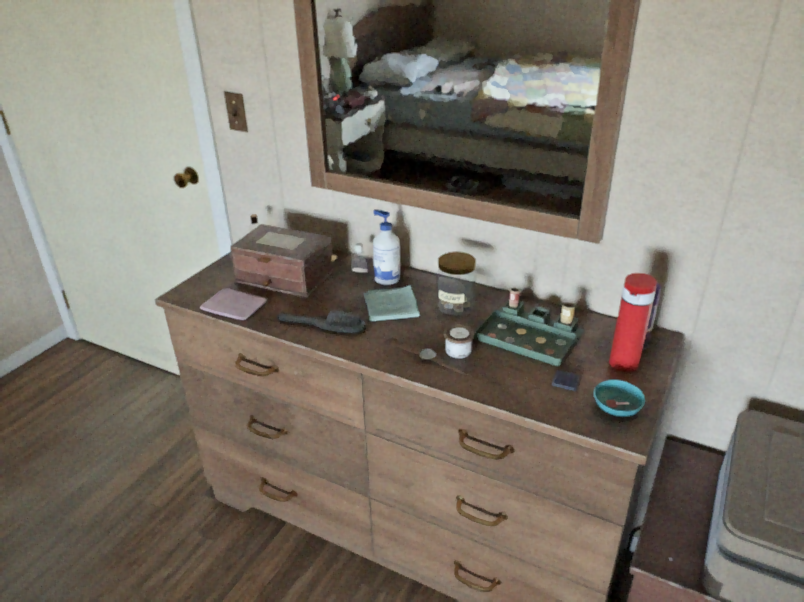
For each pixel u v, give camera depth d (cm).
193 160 214.0
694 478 163.5
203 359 183.5
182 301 177.4
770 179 136.3
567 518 146.2
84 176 245.3
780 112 129.7
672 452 171.1
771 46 125.2
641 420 135.2
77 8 205.8
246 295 178.0
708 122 136.7
